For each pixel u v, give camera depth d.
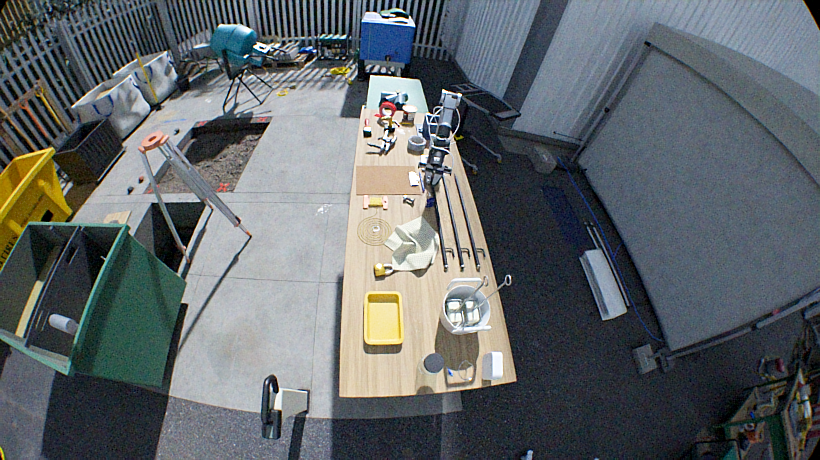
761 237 0.952
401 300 0.925
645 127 2.094
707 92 1.284
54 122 2.263
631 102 2.225
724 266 1.282
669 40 1.477
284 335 1.580
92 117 1.994
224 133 2.944
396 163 1.410
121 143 2.269
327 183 2.440
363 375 0.778
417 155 1.480
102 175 2.013
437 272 1.047
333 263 1.958
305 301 1.747
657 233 2.041
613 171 2.646
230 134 2.939
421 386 0.781
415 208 1.233
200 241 1.862
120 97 2.201
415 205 1.244
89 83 2.075
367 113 1.699
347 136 2.936
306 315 1.689
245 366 1.405
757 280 0.965
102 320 0.747
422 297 0.974
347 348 0.823
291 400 1.054
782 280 0.750
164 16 3.194
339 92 3.623
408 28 3.108
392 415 1.391
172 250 2.279
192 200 2.090
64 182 1.892
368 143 1.417
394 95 2.219
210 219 2.004
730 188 1.223
